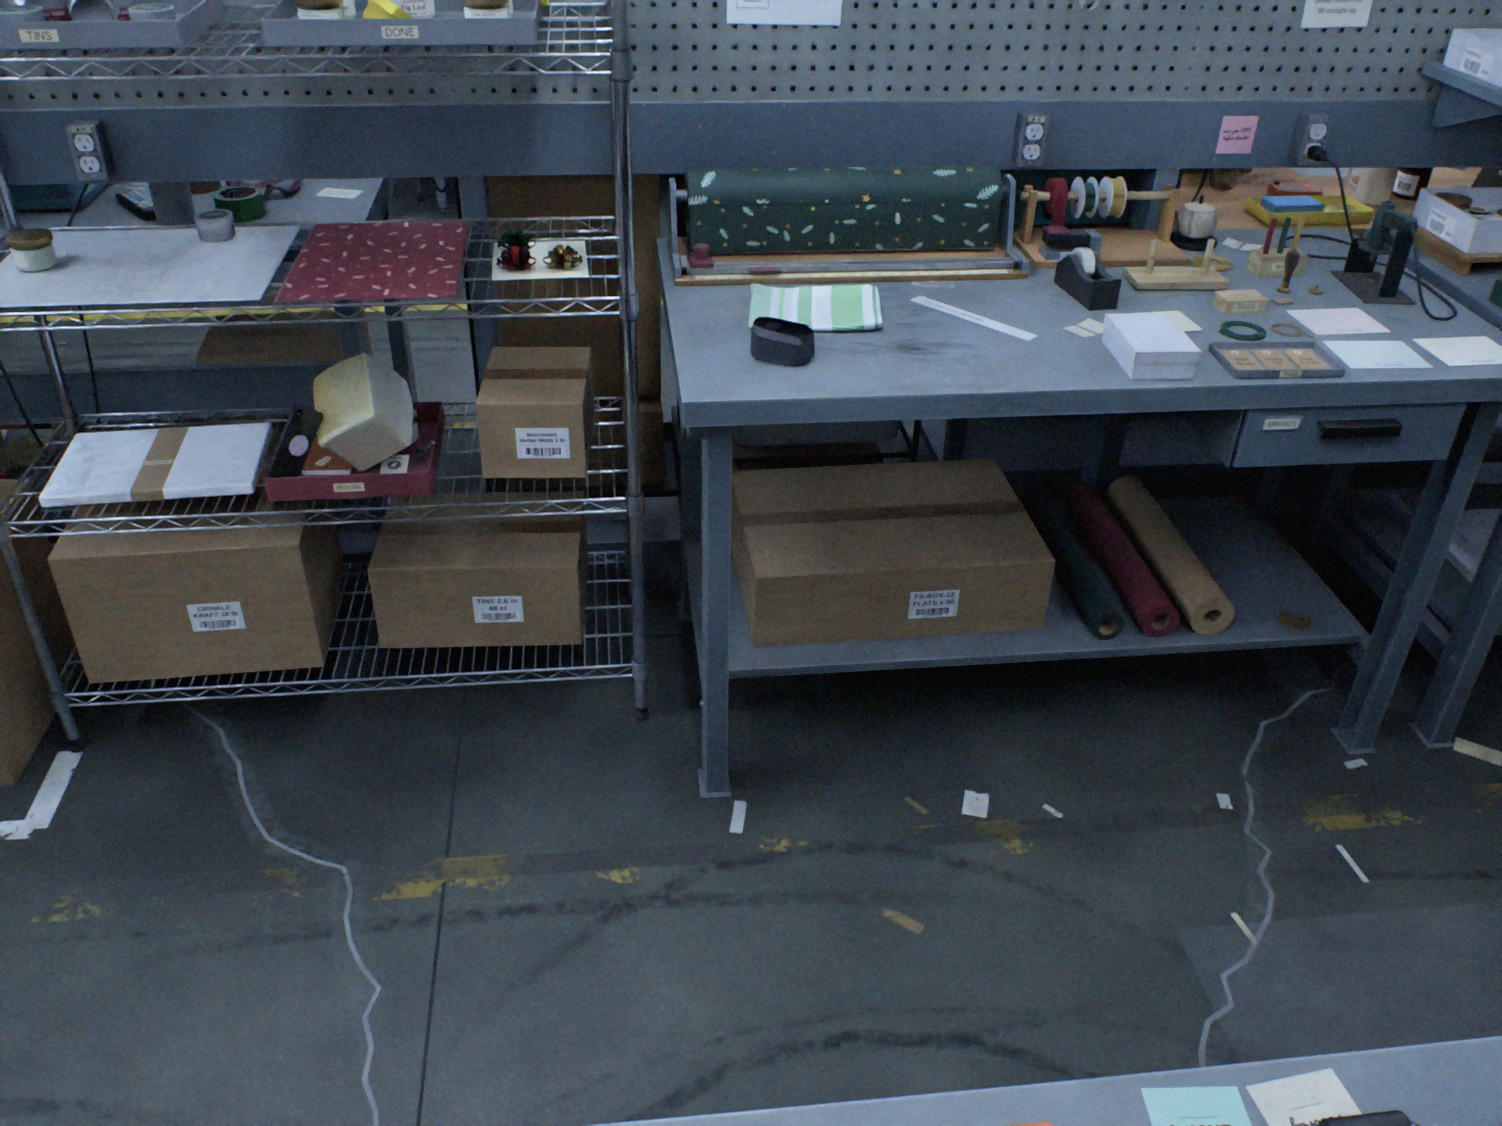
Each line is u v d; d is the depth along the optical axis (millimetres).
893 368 2068
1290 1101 965
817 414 1988
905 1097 963
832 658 2493
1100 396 2029
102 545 2393
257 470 2412
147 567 2391
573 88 2484
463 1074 1974
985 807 2493
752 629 2516
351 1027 2040
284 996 2086
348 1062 1986
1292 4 2456
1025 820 2465
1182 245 2583
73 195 2614
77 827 2392
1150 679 2844
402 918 2230
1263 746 2661
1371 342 2202
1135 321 2129
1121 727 2704
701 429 2020
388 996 2092
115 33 1905
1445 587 2750
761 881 2321
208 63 2292
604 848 2381
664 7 2331
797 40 2390
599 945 2191
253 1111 1911
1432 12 2495
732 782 2538
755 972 2150
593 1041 2030
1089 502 2872
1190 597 2575
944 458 3126
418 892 2280
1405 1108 962
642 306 2865
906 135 2513
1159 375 2051
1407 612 2454
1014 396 2011
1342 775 2591
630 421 2301
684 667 2844
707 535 2170
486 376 2446
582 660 2857
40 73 2267
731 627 2571
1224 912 2281
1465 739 2692
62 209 2652
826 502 2662
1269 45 2496
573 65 2369
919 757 2611
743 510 2628
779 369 2054
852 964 2169
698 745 2628
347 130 2385
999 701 2768
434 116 2389
